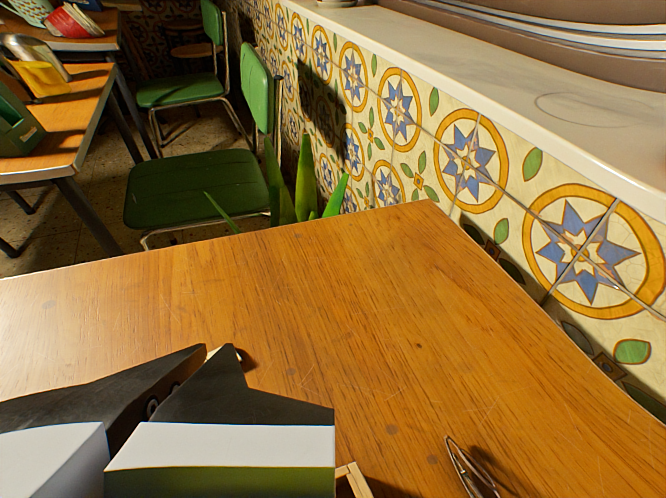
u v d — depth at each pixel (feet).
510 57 1.584
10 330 1.199
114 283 1.351
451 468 0.871
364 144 2.659
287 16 3.461
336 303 1.265
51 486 0.214
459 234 1.521
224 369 0.355
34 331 1.193
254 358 1.115
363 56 2.230
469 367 1.078
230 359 0.386
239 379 0.330
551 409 0.972
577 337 1.294
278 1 3.592
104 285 1.344
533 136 1.073
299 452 0.220
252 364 1.100
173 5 9.139
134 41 9.254
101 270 1.402
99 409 0.266
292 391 1.035
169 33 8.643
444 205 1.894
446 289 1.303
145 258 1.448
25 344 1.157
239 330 1.191
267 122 2.690
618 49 1.340
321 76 3.087
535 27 1.605
